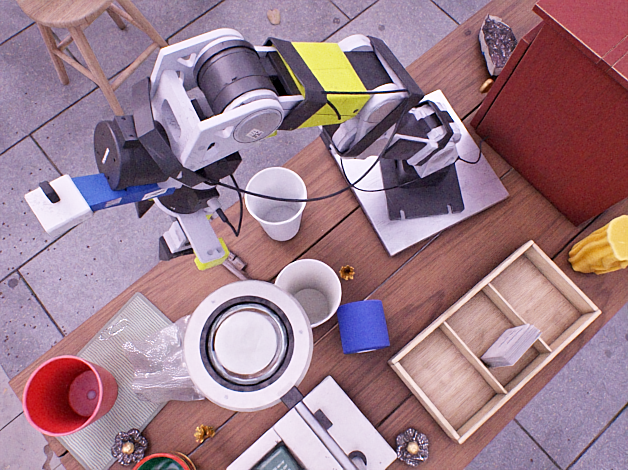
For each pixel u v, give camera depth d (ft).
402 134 1.992
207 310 1.717
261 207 2.603
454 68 3.005
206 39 1.257
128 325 2.575
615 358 5.009
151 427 2.444
